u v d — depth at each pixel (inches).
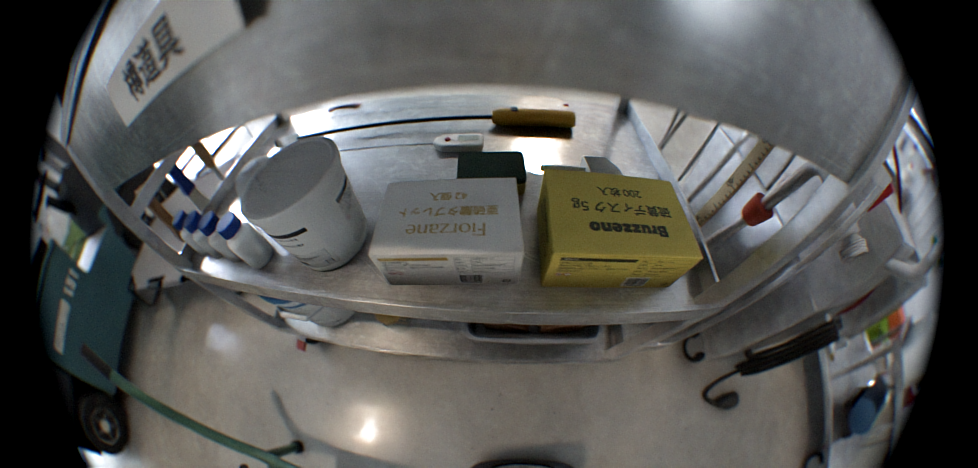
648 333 15.69
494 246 10.09
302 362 27.51
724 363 25.49
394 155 17.72
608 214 10.60
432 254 9.96
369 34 2.62
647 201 11.02
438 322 25.13
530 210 14.67
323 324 23.81
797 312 11.04
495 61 3.01
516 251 9.95
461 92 61.87
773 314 13.62
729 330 18.87
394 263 10.54
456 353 23.48
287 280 12.48
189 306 30.36
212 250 12.47
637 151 17.82
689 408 23.21
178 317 28.85
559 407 25.20
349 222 11.88
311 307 19.90
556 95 60.75
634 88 3.07
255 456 13.96
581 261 10.03
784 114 2.50
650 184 11.63
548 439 23.34
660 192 11.35
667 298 11.56
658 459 20.46
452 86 3.35
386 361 28.22
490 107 20.97
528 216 14.44
